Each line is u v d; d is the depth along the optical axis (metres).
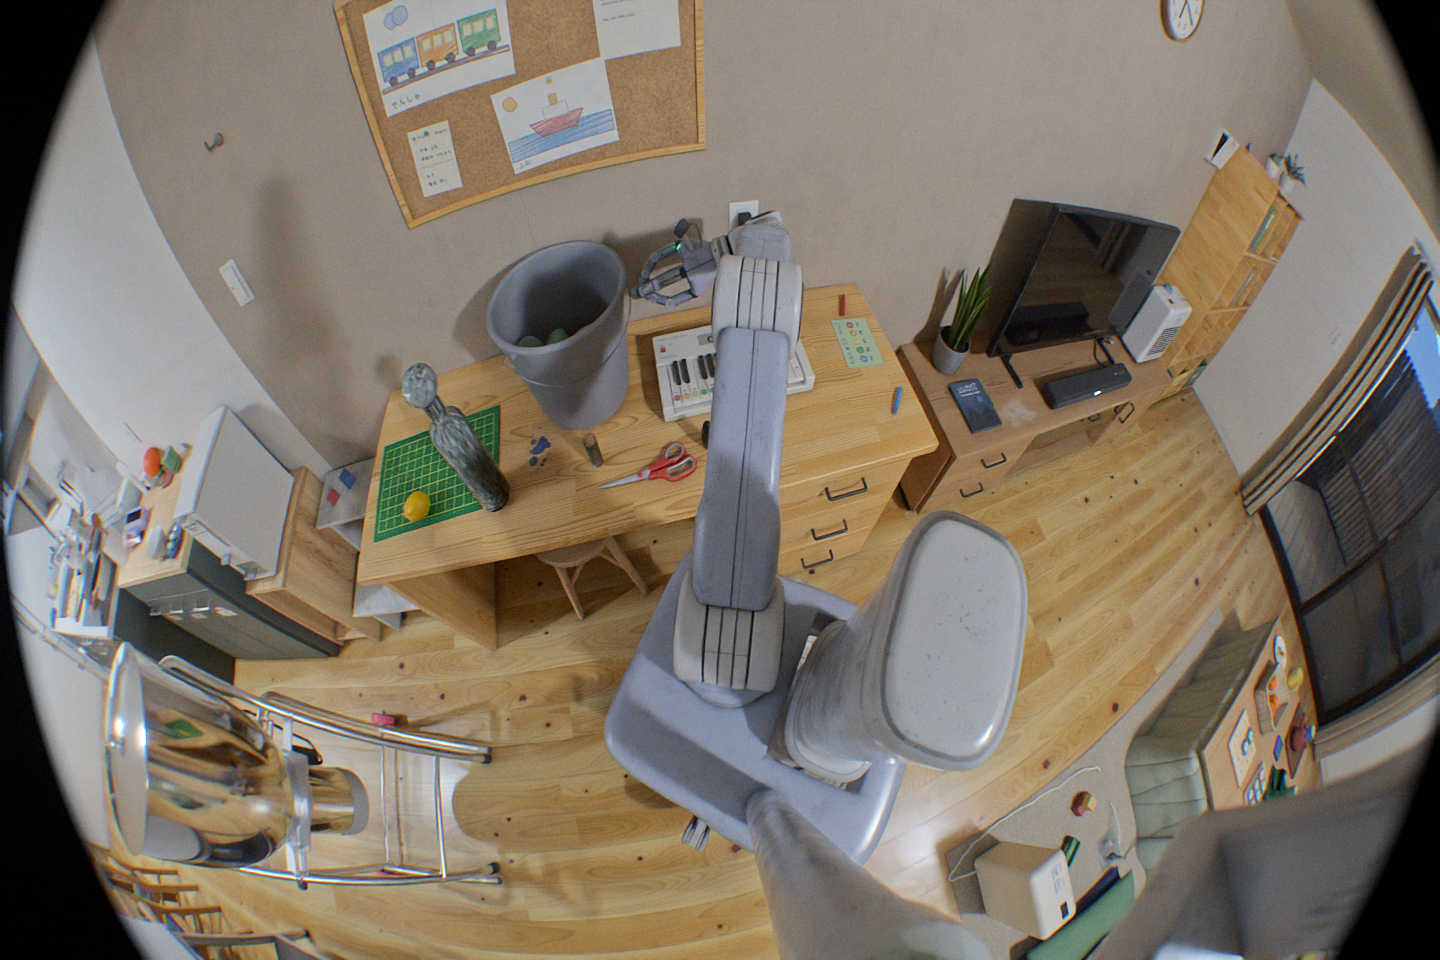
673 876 1.034
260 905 0.528
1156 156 0.975
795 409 0.982
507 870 0.981
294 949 0.423
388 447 0.904
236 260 0.524
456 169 0.669
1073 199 1.106
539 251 0.841
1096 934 0.694
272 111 0.387
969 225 1.131
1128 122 0.872
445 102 0.569
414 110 0.551
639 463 0.906
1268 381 1.438
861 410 0.985
